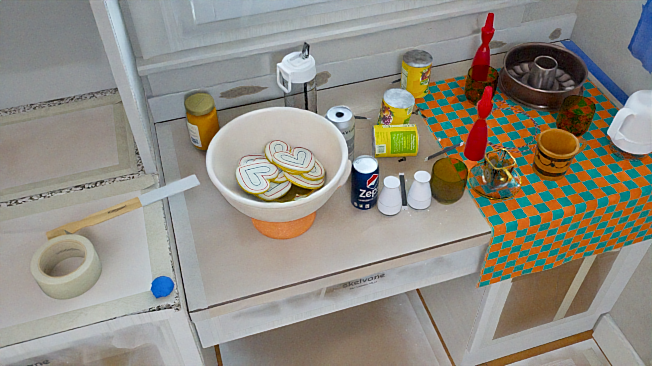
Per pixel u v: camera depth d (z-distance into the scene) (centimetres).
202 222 134.7
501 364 196.4
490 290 157.7
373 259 127.7
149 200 122.4
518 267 147.1
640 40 152.5
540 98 155.9
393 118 146.4
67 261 112.9
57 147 133.2
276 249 129.6
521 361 196.8
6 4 125.9
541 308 174.8
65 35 134.4
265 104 161.5
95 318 104.8
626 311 184.7
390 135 142.6
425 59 157.1
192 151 149.8
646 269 171.7
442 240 130.9
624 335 188.4
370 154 148.6
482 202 137.9
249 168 125.7
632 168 144.7
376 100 162.2
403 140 142.5
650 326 175.6
